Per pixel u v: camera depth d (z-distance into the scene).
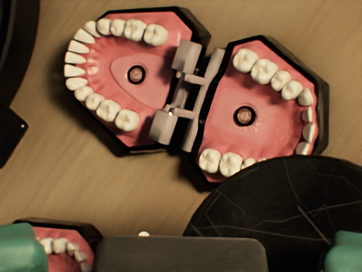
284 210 0.294
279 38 0.429
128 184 0.459
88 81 0.450
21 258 0.251
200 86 0.445
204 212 0.306
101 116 0.439
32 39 0.479
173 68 0.436
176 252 0.178
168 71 0.437
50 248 0.450
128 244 0.181
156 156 0.453
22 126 0.437
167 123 0.420
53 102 0.478
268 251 0.296
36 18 0.479
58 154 0.476
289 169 0.294
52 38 0.480
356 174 0.285
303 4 0.425
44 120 0.480
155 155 0.454
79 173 0.471
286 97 0.402
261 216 0.297
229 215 0.302
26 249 0.251
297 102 0.407
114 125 0.446
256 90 0.418
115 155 0.463
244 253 0.178
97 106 0.442
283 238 0.294
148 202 0.454
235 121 0.424
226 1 0.441
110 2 0.467
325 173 0.289
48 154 0.479
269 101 0.417
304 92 0.398
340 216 0.287
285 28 0.428
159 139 0.421
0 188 0.490
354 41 0.415
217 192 0.304
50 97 0.479
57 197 0.476
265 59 0.408
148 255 0.177
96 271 0.171
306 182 0.292
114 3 0.466
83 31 0.446
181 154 0.448
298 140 0.406
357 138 0.413
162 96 0.438
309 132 0.395
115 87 0.449
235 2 0.439
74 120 0.473
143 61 0.442
